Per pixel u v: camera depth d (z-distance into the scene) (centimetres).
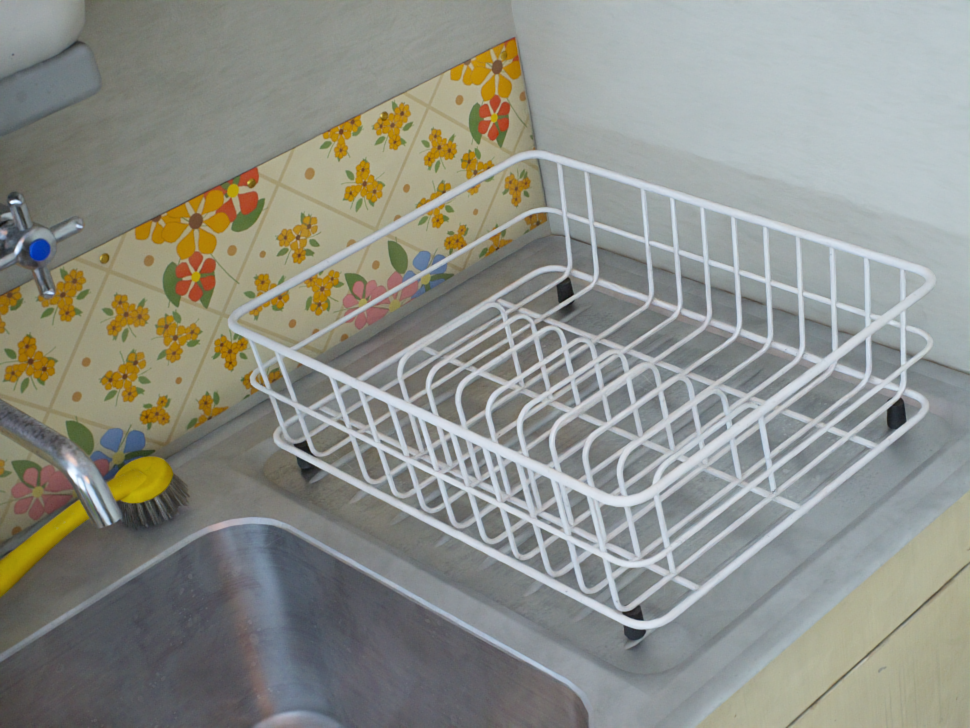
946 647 128.9
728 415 114.9
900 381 132.6
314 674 134.0
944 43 119.4
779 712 115.0
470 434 112.1
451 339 146.8
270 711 136.1
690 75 137.7
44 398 127.2
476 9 145.8
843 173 131.6
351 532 125.7
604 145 148.9
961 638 130.1
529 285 152.1
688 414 133.2
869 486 123.6
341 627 127.9
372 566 122.2
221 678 132.6
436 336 127.9
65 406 128.6
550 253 155.8
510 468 130.8
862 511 121.4
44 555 128.1
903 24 121.0
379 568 121.9
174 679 129.6
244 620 132.3
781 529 116.8
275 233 137.5
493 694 116.9
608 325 145.8
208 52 128.9
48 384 127.1
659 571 115.3
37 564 127.3
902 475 124.2
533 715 114.4
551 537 119.1
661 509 112.1
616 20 140.5
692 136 140.9
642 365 121.3
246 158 134.0
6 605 123.7
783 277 141.6
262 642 133.5
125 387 131.8
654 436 131.9
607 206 152.5
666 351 136.5
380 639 124.6
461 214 150.9
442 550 123.7
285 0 132.3
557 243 156.9
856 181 131.1
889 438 123.4
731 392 131.5
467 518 126.0
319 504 130.1
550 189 156.9
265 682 134.9
